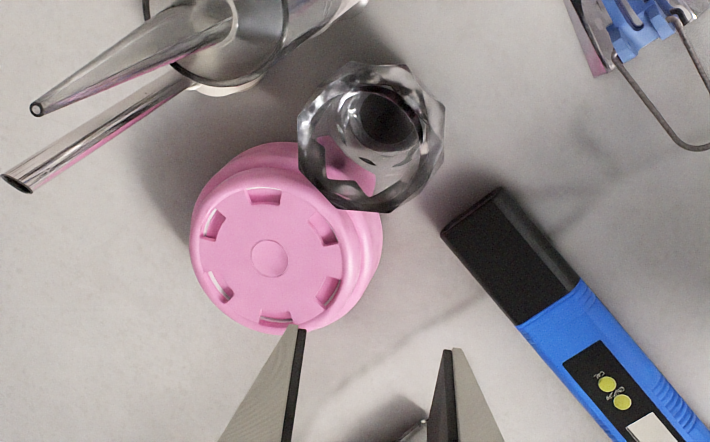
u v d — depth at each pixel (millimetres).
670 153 378
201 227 402
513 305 398
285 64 401
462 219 393
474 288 415
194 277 445
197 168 426
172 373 465
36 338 476
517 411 430
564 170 389
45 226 454
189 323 453
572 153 386
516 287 396
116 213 443
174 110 420
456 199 404
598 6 361
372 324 432
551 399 424
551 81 379
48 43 423
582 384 402
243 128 415
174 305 452
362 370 441
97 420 485
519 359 421
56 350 476
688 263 390
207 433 472
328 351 441
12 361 485
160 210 437
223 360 456
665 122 361
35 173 274
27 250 461
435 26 382
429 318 424
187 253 441
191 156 425
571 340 397
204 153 423
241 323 411
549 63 377
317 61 398
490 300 415
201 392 465
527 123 386
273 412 215
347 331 436
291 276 398
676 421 398
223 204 395
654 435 405
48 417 491
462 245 395
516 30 376
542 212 397
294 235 392
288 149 401
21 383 488
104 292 459
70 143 292
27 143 442
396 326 429
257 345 449
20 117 438
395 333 431
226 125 416
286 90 405
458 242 395
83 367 476
